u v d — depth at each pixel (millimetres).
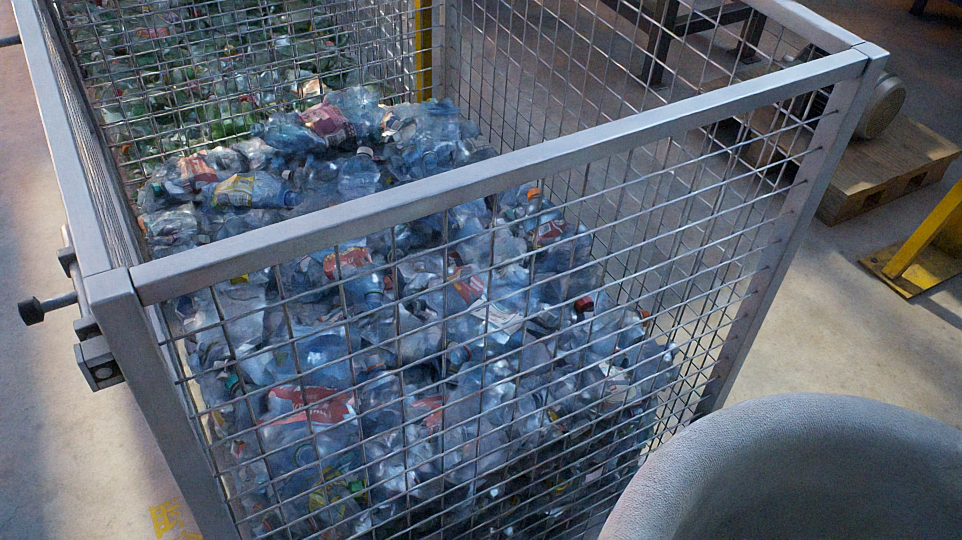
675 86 2926
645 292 2125
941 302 2145
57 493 1623
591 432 1088
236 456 1123
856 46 795
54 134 634
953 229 2233
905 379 1941
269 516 1011
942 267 2232
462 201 615
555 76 2943
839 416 847
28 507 1597
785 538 1023
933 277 2200
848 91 815
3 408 1768
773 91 733
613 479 1463
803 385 1913
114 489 1635
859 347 2012
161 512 1601
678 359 1957
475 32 3171
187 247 1349
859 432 843
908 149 2440
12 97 2686
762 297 1040
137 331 529
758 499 948
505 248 1386
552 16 3303
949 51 3223
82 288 597
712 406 1228
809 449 859
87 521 1581
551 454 1193
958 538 862
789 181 2522
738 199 2442
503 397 1158
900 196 2475
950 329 2072
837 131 844
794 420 844
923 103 2912
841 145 865
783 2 864
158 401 585
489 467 1079
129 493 1629
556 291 1328
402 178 1569
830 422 845
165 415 599
